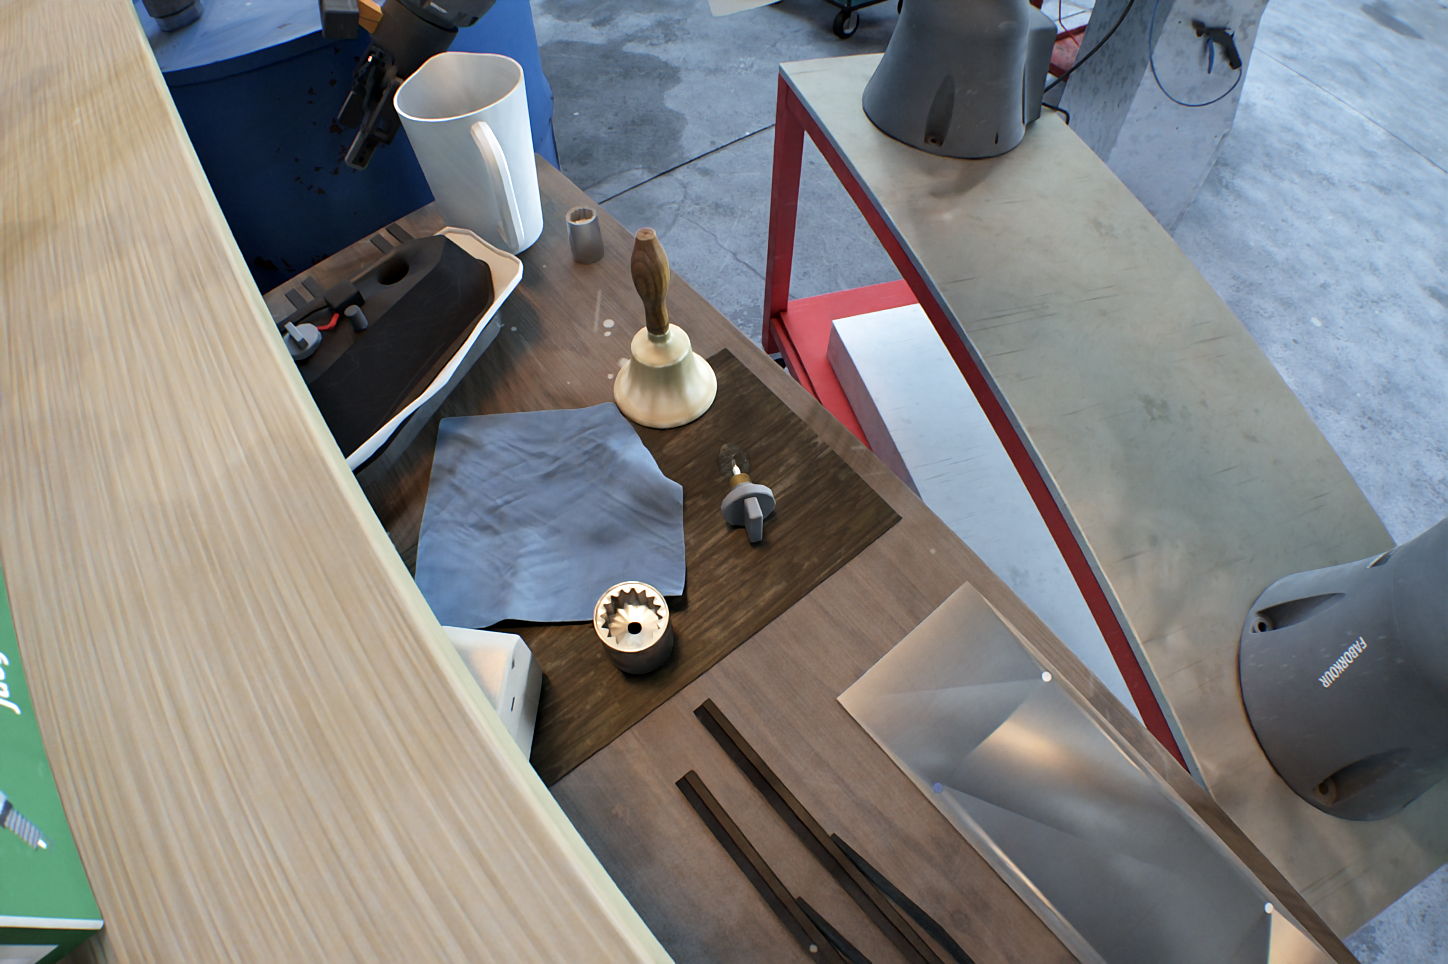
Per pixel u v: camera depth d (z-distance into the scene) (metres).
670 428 0.572
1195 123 1.601
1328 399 1.682
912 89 0.880
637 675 0.477
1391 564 0.454
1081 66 1.869
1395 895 0.463
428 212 0.714
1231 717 0.550
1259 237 2.009
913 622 0.495
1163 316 0.779
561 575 0.509
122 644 0.113
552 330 0.627
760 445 0.564
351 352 0.506
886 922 0.395
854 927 0.399
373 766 0.104
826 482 0.548
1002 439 0.747
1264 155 2.261
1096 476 0.670
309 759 0.104
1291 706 0.509
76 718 0.105
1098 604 0.641
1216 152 1.660
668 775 0.446
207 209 0.174
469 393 0.594
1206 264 1.927
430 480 0.551
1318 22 3.028
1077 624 1.054
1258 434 0.697
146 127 0.201
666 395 0.558
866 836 0.426
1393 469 1.571
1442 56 3.030
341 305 0.509
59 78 0.231
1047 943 0.389
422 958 0.091
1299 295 1.881
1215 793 0.520
